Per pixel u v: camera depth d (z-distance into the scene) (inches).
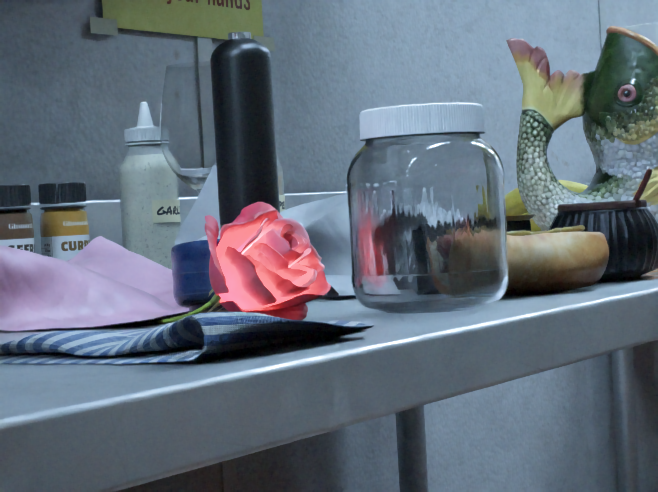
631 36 54.13
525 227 46.50
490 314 36.79
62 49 61.65
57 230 55.40
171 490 66.52
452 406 88.31
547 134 54.05
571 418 102.27
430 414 86.10
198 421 25.42
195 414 25.36
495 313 37.03
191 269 39.66
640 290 42.75
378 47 82.65
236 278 36.83
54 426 22.52
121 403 23.81
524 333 35.98
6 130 58.84
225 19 70.79
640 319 42.17
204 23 69.43
